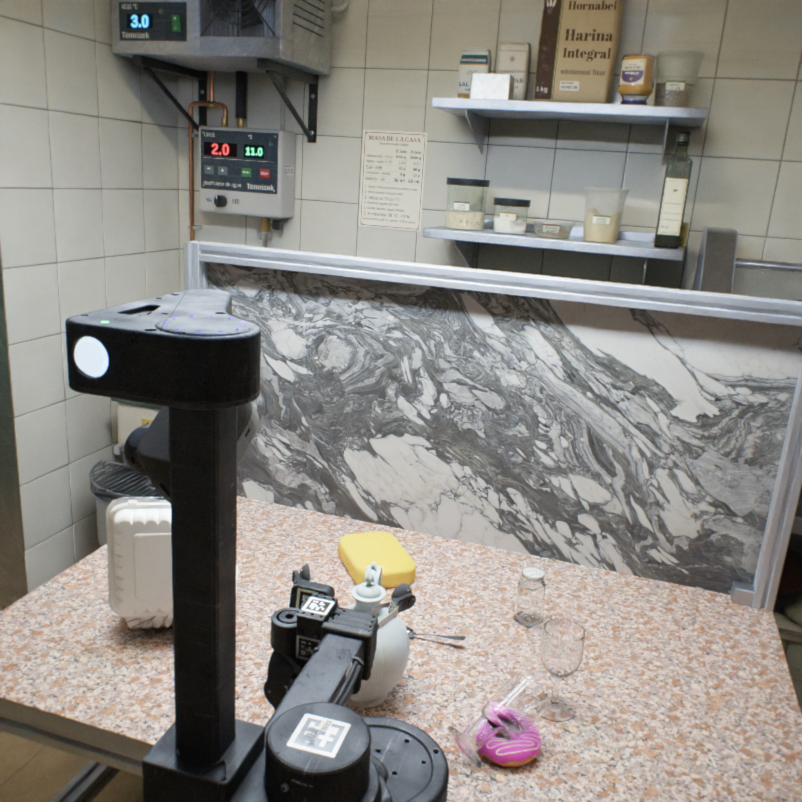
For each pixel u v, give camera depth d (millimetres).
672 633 1490
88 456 2442
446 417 1745
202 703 599
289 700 751
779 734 1228
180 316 567
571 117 2110
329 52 2356
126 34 2198
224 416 544
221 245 1768
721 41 2074
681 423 1591
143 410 2342
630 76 1955
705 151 2150
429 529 1830
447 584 1613
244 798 605
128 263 2488
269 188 2453
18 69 1962
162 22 2156
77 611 1429
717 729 1230
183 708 605
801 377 1472
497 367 1680
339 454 1853
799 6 2000
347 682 783
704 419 1575
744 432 1558
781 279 2034
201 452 540
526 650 1404
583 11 2015
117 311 570
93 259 2330
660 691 1314
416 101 2360
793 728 1244
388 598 1545
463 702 1252
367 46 2364
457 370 1710
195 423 536
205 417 532
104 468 2428
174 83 2576
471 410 1723
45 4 2013
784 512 1543
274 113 2509
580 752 1159
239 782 615
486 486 1758
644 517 1664
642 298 1524
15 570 2261
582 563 1734
